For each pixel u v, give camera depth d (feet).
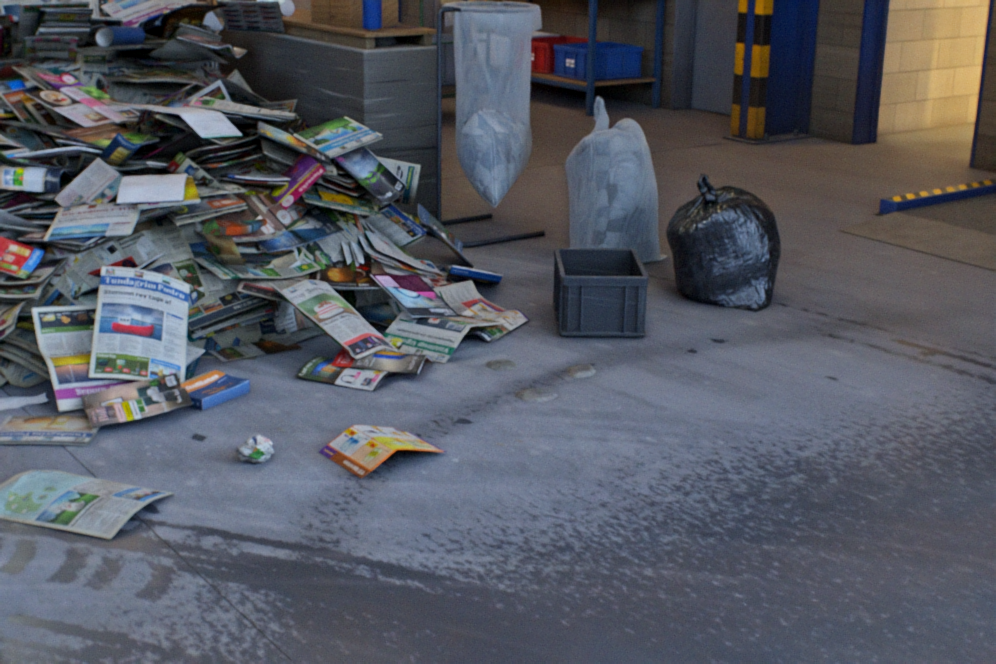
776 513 11.047
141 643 8.989
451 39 29.299
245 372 14.088
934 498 11.364
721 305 16.610
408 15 40.290
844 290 17.386
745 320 16.085
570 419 12.965
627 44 32.089
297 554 10.239
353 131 16.776
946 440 12.593
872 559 10.295
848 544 10.531
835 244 19.700
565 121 30.021
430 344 14.689
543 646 9.038
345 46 19.872
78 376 13.136
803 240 19.900
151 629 9.162
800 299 16.964
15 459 11.850
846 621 9.403
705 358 14.738
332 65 20.184
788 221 21.057
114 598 9.554
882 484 11.623
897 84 28.956
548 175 24.211
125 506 10.771
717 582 9.918
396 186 16.702
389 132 19.983
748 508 11.130
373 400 13.370
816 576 10.025
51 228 14.337
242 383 13.430
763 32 27.043
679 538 10.592
